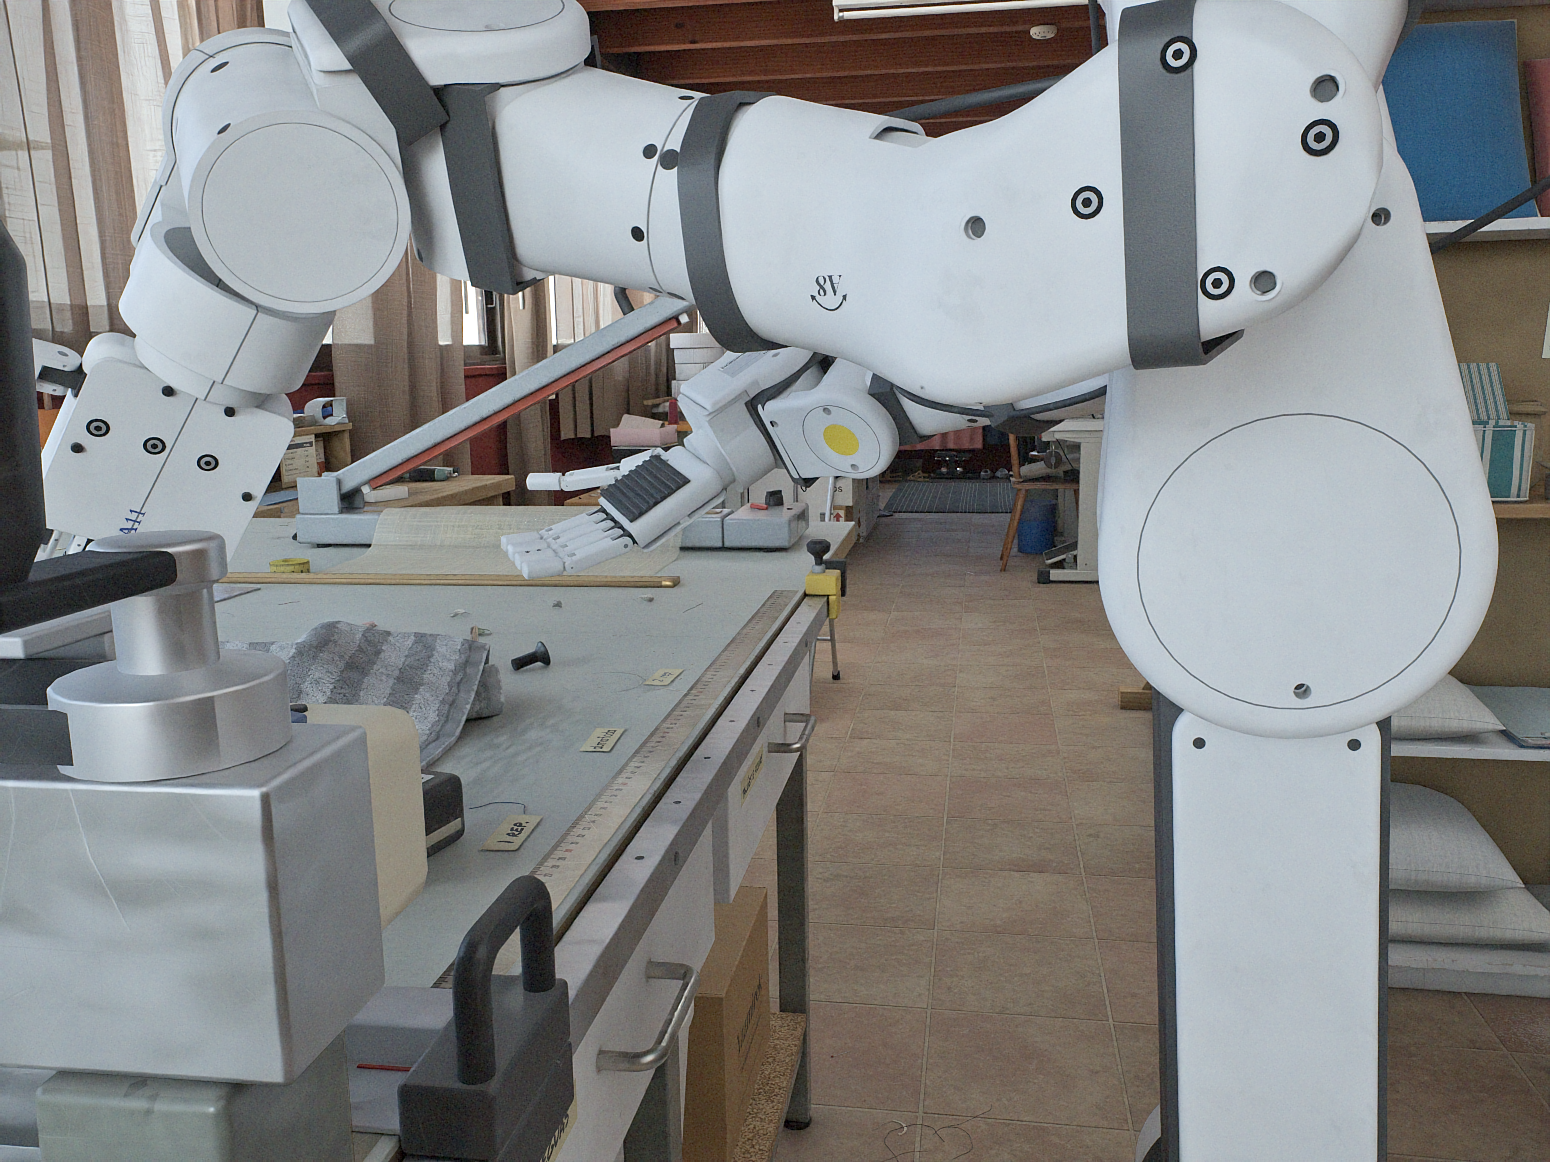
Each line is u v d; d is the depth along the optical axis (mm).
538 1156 439
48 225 2365
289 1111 261
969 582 6144
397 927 557
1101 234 371
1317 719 543
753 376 984
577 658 1038
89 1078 247
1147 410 536
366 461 1633
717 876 1031
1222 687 550
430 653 881
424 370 3786
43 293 2400
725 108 445
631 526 980
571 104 467
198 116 464
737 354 1023
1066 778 3354
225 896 235
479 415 1597
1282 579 536
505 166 479
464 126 468
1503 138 2110
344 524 1639
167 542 239
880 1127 1870
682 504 988
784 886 1799
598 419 5606
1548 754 2116
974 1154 1806
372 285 491
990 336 392
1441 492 515
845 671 4492
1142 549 547
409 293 3748
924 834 2981
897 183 404
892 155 410
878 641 4942
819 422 961
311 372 3479
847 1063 2037
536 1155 437
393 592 1339
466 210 490
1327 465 523
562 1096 463
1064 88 367
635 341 1563
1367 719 540
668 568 1460
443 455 4077
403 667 861
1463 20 2251
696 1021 1448
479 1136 400
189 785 233
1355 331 512
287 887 238
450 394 4039
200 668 246
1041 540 6932
